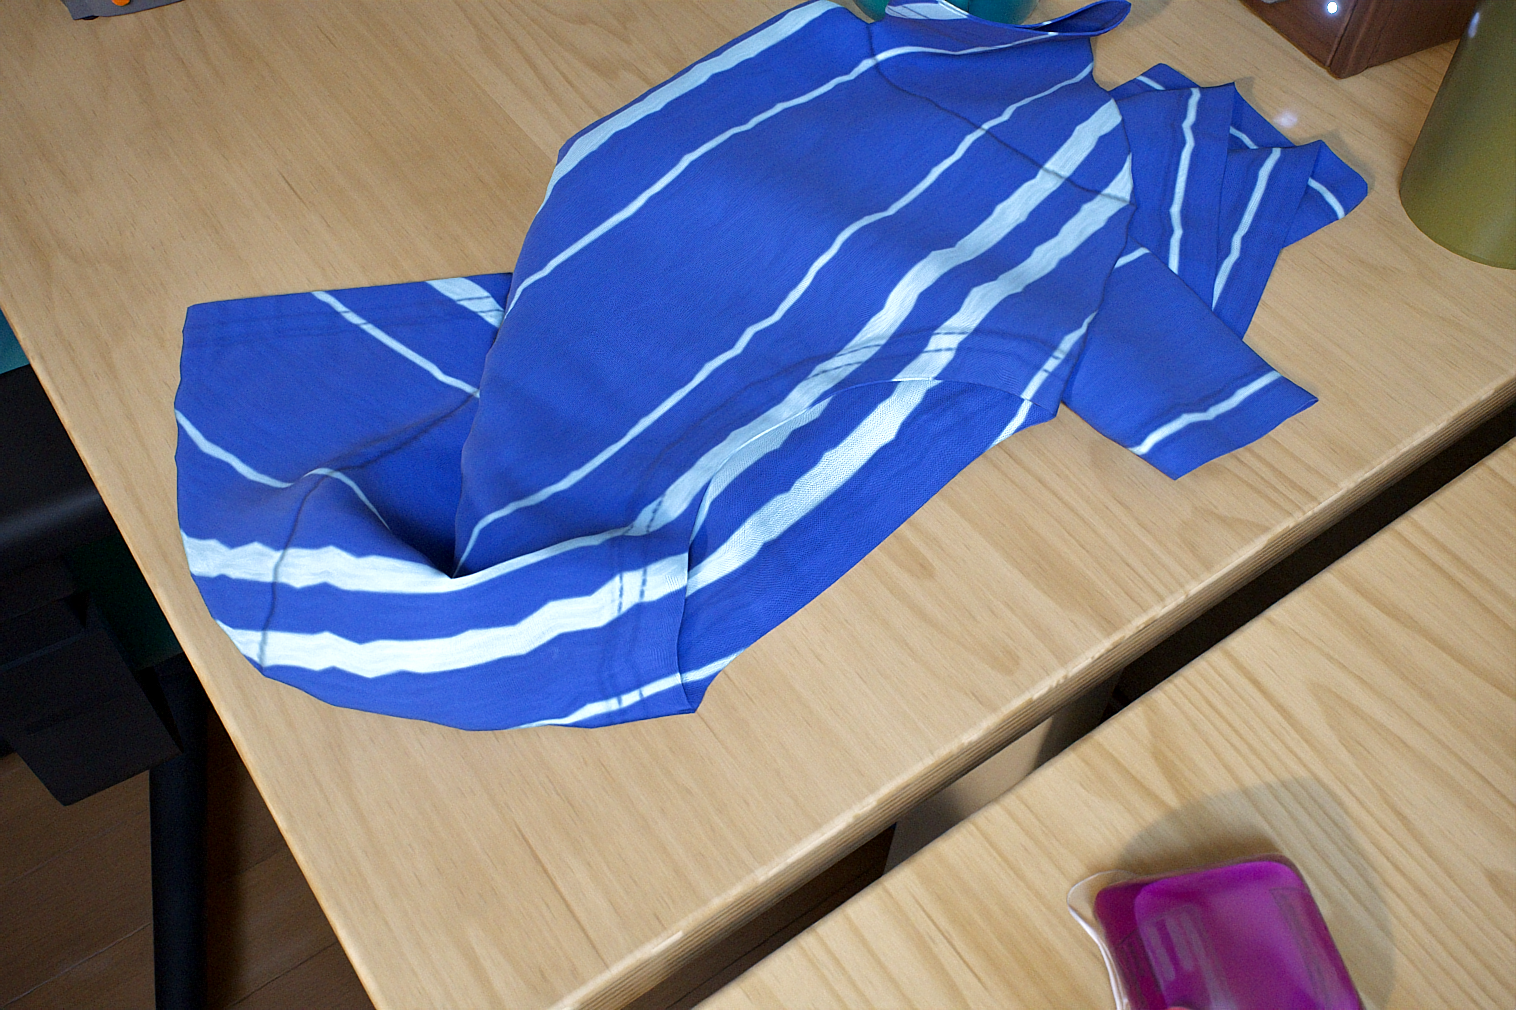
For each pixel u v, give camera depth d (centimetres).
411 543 37.2
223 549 36.8
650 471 38.8
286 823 33.2
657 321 43.1
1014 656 36.9
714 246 44.8
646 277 43.9
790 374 41.8
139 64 51.2
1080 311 42.3
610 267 43.6
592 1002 31.5
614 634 34.7
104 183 47.1
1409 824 32.2
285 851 107.9
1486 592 36.4
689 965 103.7
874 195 46.4
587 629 34.3
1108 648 37.4
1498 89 43.4
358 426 40.6
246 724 34.8
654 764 34.5
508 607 33.2
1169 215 47.3
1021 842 31.5
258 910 105.0
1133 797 32.3
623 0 55.1
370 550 33.8
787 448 39.2
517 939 31.7
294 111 49.9
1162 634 39.6
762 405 41.0
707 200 45.5
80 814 109.1
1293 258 47.2
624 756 34.6
